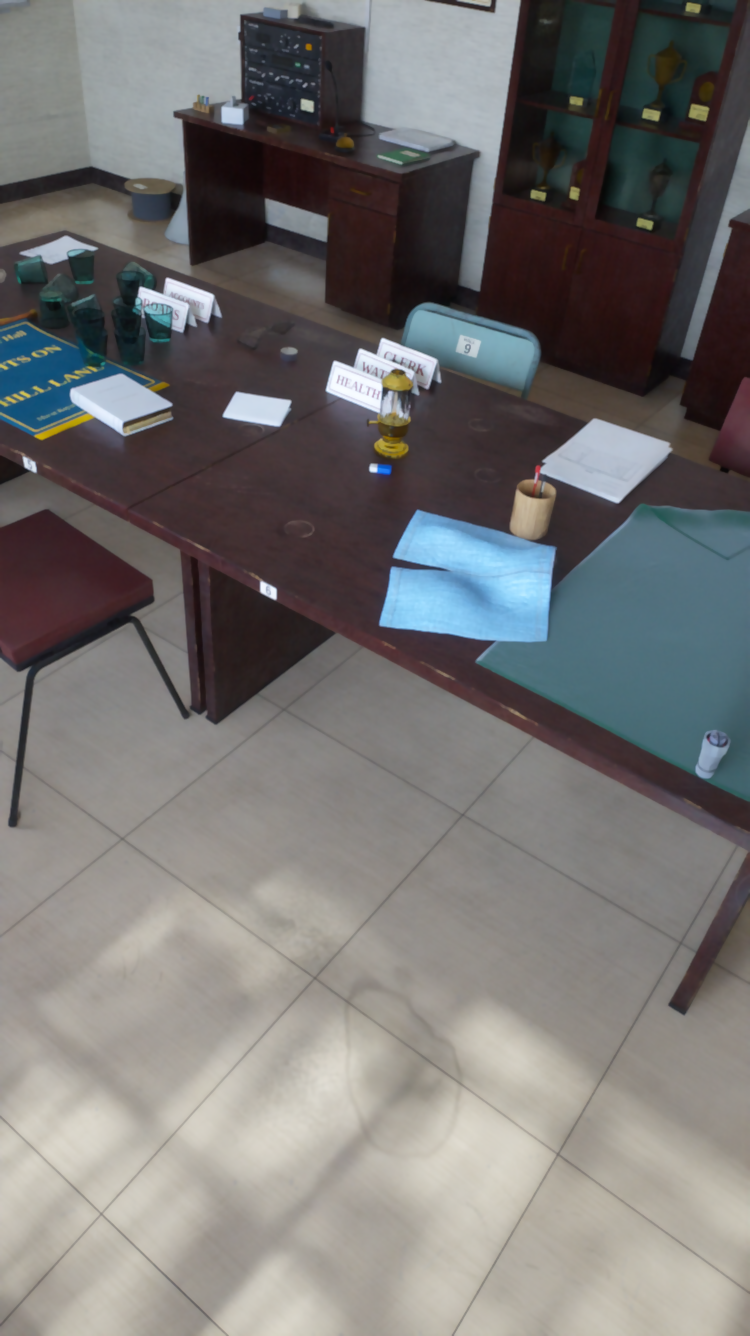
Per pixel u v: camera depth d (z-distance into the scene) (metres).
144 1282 1.642
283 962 2.121
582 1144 1.871
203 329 2.812
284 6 4.679
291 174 5.320
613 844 2.440
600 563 2.041
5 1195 1.728
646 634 1.867
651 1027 2.068
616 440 2.436
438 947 2.178
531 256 4.372
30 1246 1.671
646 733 1.657
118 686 2.744
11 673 2.753
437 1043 2.005
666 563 2.060
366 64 4.799
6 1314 1.594
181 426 2.361
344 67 4.666
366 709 2.747
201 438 2.324
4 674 2.747
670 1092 1.962
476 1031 2.031
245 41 4.744
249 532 2.034
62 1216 1.710
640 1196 1.806
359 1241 1.714
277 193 5.439
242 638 2.574
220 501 2.118
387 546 2.033
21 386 2.457
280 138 4.551
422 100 4.720
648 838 2.463
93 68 5.848
